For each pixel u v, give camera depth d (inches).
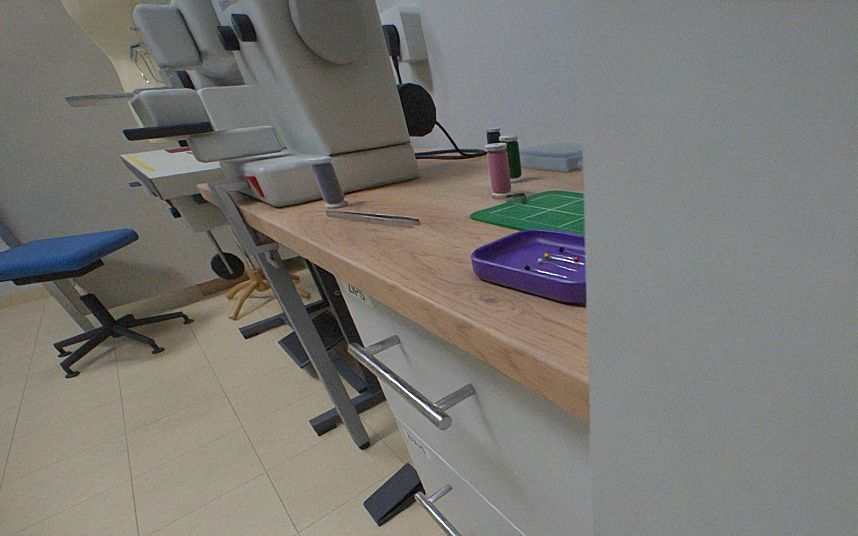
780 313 2.64
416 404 12.02
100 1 56.74
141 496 45.04
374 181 23.56
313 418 51.22
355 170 22.65
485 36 29.73
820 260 2.33
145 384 64.39
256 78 22.11
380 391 54.92
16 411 60.90
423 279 11.22
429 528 38.86
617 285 3.53
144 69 62.37
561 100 27.70
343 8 18.72
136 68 61.94
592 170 3.15
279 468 46.94
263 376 63.63
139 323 76.72
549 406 9.73
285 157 23.06
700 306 3.04
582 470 10.06
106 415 58.26
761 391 3.01
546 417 10.10
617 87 2.70
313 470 46.26
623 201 3.08
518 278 9.69
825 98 1.99
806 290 2.46
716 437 3.54
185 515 42.40
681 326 3.25
